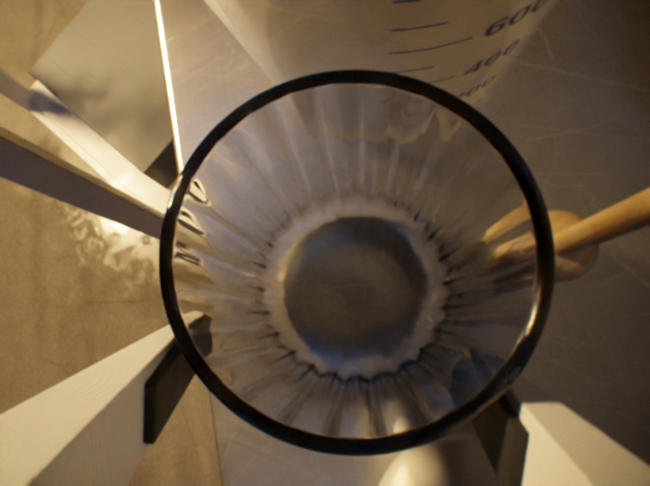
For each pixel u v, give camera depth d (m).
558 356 0.170
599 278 0.172
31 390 1.125
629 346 0.167
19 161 0.465
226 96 0.210
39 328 1.147
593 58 0.184
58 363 1.124
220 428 0.188
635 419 0.163
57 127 0.987
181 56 0.217
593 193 0.176
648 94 0.178
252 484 0.182
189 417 1.047
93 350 1.113
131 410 0.082
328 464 0.178
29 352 1.142
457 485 0.127
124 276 1.128
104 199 0.615
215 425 0.189
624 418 0.163
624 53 0.182
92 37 0.870
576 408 0.167
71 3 1.281
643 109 0.178
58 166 0.512
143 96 0.831
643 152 0.176
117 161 0.934
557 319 0.172
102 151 0.943
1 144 0.436
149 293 1.110
